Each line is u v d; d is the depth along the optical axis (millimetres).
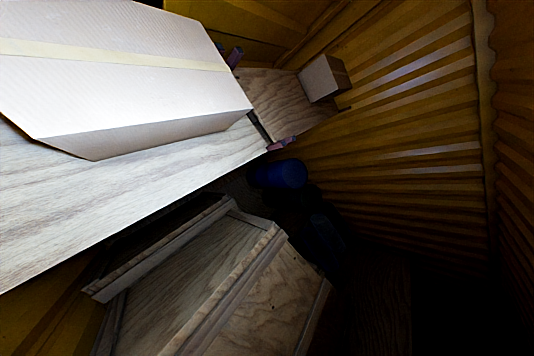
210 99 296
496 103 806
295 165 1934
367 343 1438
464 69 850
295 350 693
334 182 2103
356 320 1618
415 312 1555
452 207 1391
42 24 170
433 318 2560
